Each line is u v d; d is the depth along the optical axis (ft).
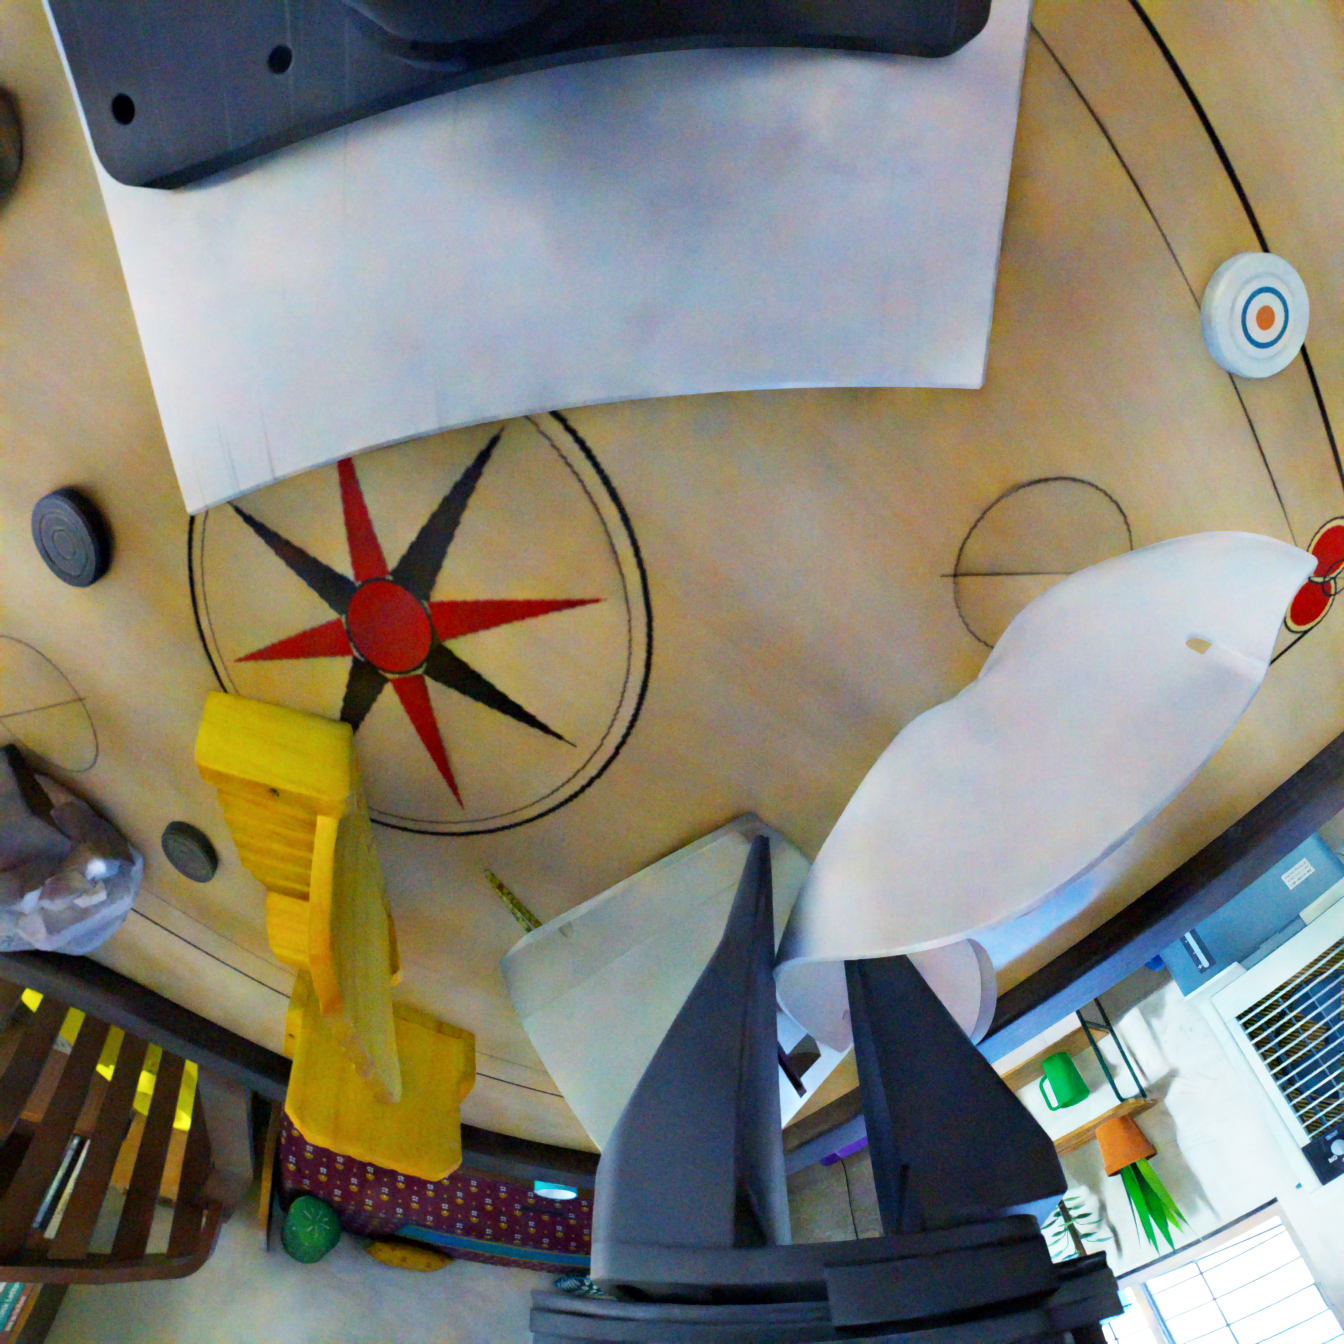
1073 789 0.307
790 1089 0.620
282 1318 1.934
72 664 0.209
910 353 0.446
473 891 0.648
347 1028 0.331
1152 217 0.476
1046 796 0.314
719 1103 0.249
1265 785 1.138
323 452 0.289
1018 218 0.447
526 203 0.270
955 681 0.732
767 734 0.682
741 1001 0.300
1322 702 1.043
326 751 0.419
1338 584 0.870
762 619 0.599
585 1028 0.466
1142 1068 6.404
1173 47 0.367
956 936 0.284
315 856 0.367
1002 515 0.624
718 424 0.473
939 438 0.552
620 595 0.527
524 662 0.522
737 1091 0.257
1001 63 0.319
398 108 0.172
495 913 0.682
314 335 0.236
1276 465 0.699
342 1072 0.519
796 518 0.551
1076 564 0.692
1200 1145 5.614
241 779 0.330
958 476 0.582
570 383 0.363
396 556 0.407
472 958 0.711
